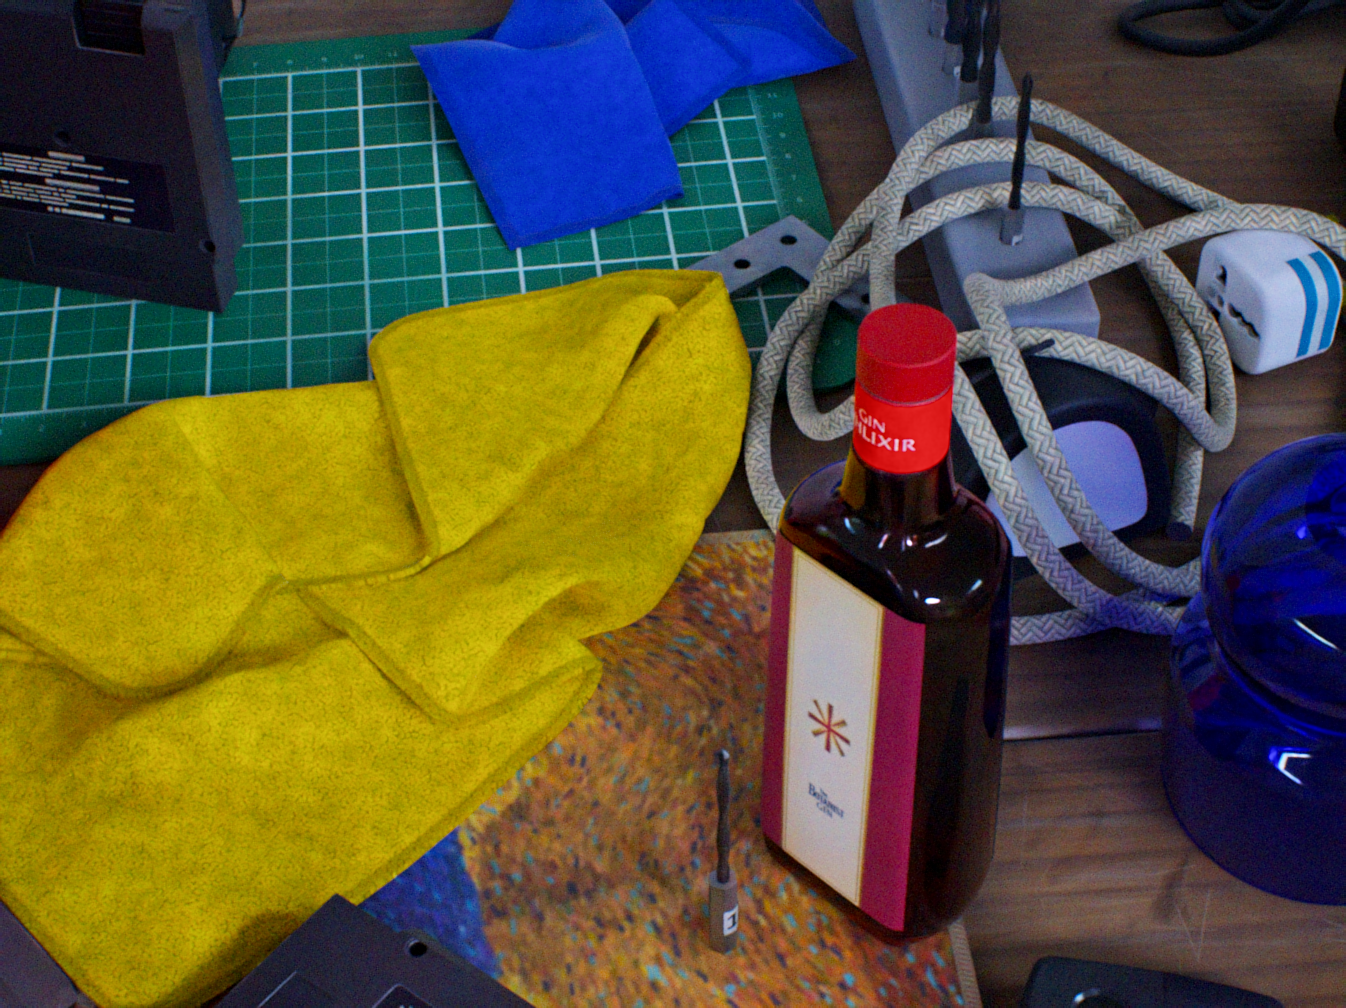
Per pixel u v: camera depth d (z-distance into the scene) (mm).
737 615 663
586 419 710
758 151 824
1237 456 713
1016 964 581
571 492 699
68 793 617
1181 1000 555
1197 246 787
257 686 621
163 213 739
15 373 744
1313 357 745
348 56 871
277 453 711
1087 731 637
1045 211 753
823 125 840
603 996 572
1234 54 870
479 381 724
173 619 655
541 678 636
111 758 618
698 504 682
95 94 713
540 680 635
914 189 793
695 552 681
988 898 596
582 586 653
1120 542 641
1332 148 827
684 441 707
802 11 868
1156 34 865
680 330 726
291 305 766
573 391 718
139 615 655
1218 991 557
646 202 798
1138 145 829
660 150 810
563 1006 570
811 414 700
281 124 840
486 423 710
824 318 751
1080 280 721
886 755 530
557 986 574
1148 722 638
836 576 508
